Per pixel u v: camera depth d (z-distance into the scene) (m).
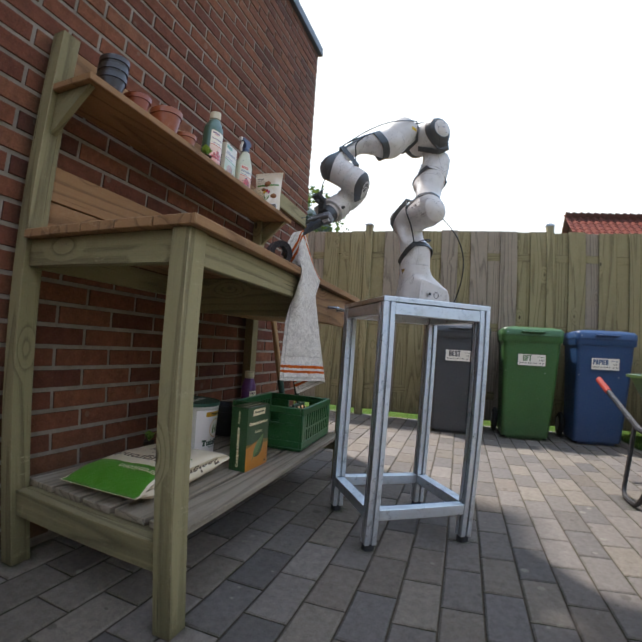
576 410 3.012
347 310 1.648
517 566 1.177
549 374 3.081
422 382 1.733
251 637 0.829
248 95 2.156
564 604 0.962
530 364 3.118
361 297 4.192
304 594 1.017
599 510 1.637
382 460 1.292
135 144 1.364
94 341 1.322
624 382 2.880
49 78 1.029
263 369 2.525
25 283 1.008
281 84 2.535
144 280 1.446
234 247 0.997
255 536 1.341
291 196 2.787
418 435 1.723
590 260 3.489
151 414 1.606
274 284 1.216
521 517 1.571
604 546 1.287
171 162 1.514
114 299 1.395
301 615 0.923
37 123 1.028
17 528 0.987
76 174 1.202
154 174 1.536
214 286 1.560
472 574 1.134
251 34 2.133
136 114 1.160
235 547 1.250
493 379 3.732
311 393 4.324
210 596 0.972
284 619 0.904
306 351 1.355
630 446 1.800
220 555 1.198
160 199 1.588
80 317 1.262
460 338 3.321
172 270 0.828
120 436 1.448
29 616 0.795
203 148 1.577
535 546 1.307
